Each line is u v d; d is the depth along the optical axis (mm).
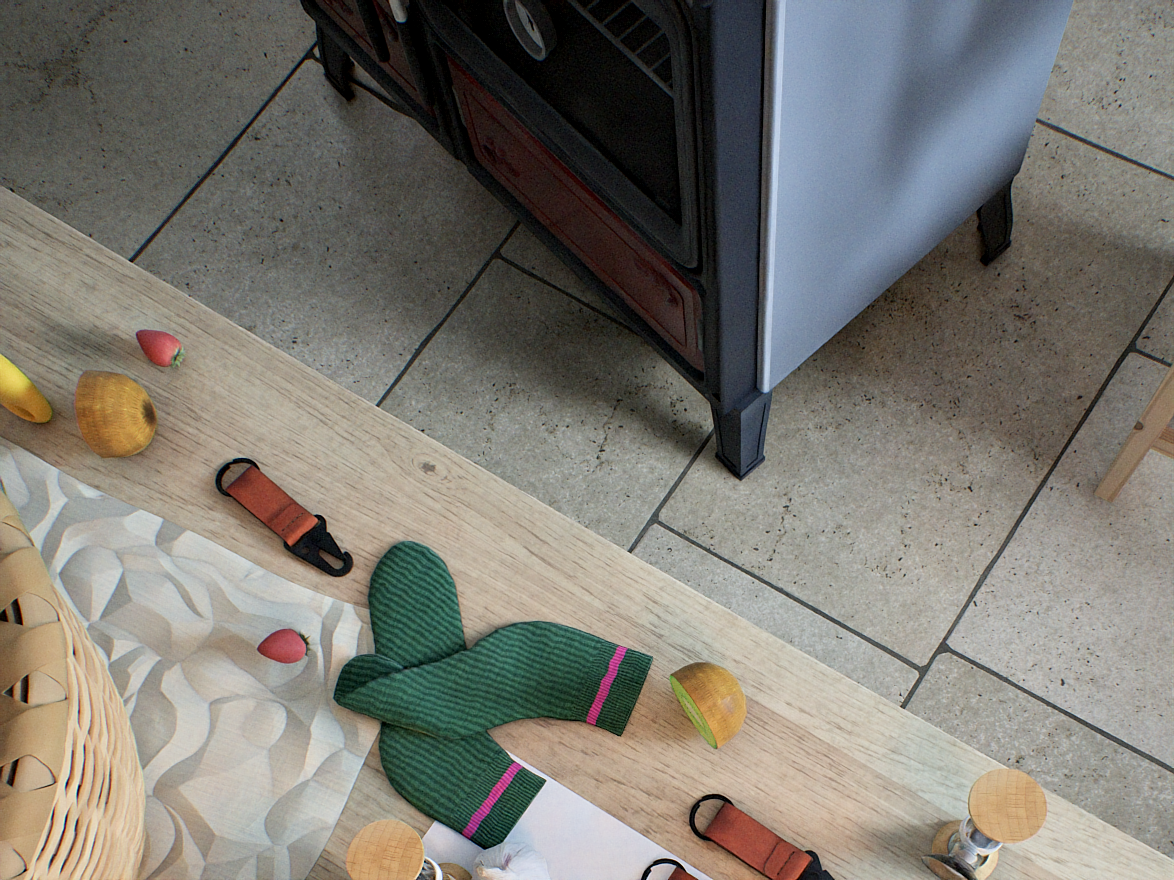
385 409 1893
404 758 792
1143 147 1970
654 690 804
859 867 762
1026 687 1710
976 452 1826
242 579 841
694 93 1207
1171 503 1785
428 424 1882
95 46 2113
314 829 785
